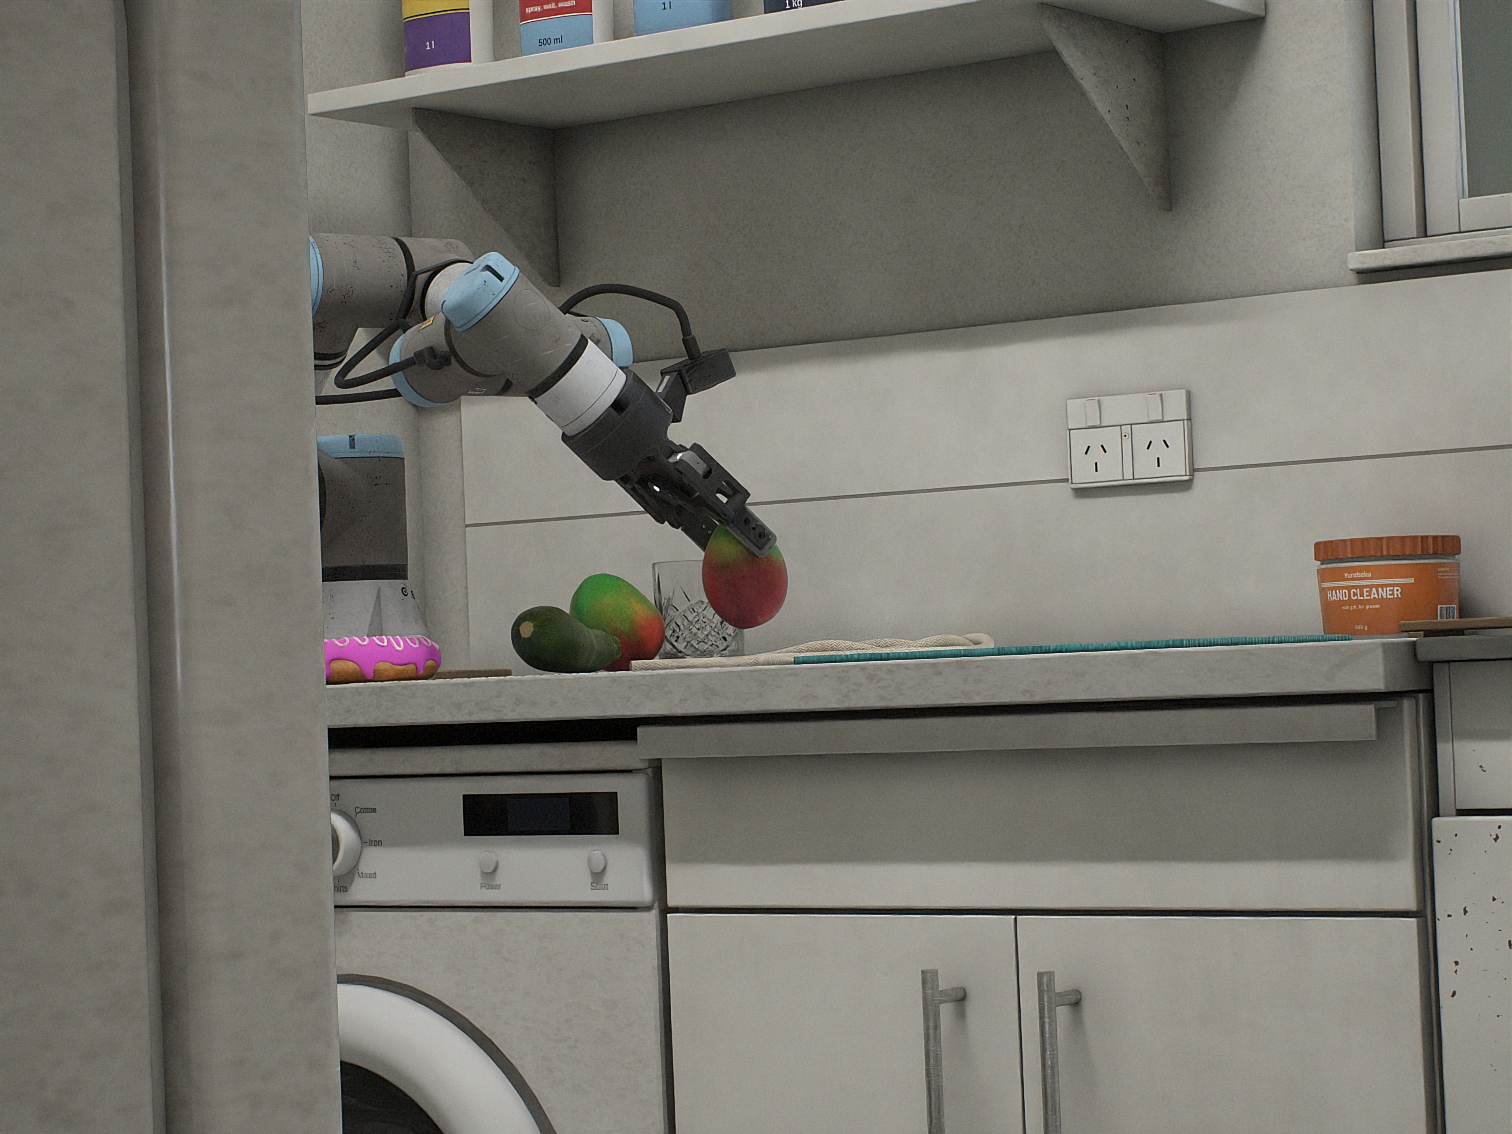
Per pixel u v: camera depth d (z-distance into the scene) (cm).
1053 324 305.6
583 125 336.7
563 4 319.2
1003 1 283.0
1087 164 304.8
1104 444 301.6
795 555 321.2
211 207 80.6
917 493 313.6
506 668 340.8
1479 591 282.7
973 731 241.1
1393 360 287.1
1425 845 227.4
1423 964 226.4
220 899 79.8
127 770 77.6
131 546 78.1
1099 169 304.1
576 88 315.8
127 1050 77.1
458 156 327.0
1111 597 302.2
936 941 246.8
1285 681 226.8
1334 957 229.2
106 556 77.4
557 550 337.2
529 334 262.2
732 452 325.3
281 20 82.8
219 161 80.9
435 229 347.4
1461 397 283.6
